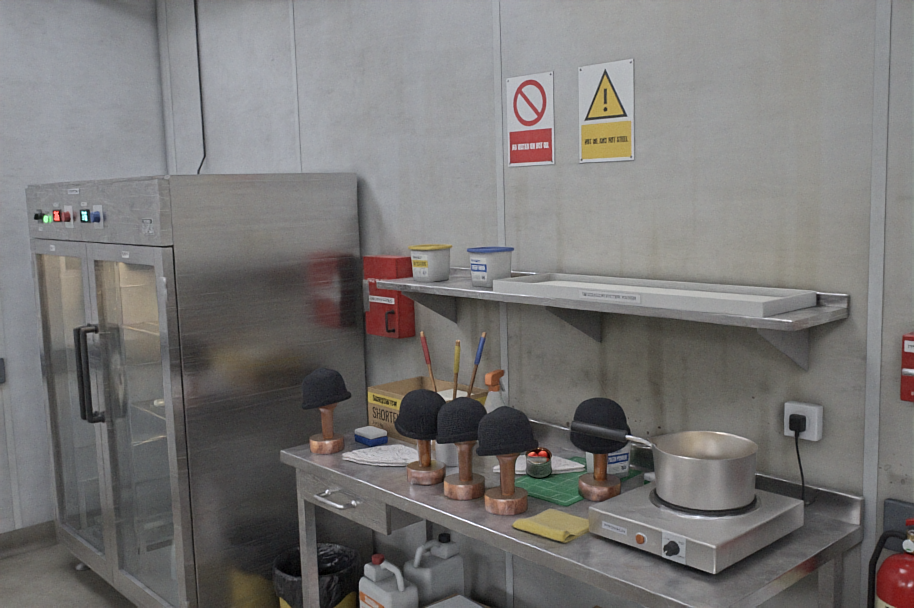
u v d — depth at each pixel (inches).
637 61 98.01
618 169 101.46
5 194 169.00
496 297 103.23
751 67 88.09
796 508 81.73
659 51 95.78
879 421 82.32
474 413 93.16
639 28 97.37
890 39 78.11
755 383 91.38
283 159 154.58
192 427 122.02
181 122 182.28
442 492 96.67
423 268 116.87
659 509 81.54
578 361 108.97
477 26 115.90
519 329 115.96
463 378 125.23
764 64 87.05
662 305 86.13
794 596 90.61
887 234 80.03
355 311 138.70
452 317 124.53
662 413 100.44
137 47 183.55
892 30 77.91
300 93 148.47
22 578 162.78
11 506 173.74
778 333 82.59
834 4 81.41
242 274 125.37
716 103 91.37
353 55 136.47
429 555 122.73
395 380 137.14
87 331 137.32
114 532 141.81
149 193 118.35
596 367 106.94
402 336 130.59
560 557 79.07
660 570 75.60
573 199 106.88
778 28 85.61
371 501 102.41
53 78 173.18
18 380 172.93
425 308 129.89
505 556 122.57
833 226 83.63
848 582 86.18
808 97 84.12
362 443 115.96
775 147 87.10
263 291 127.76
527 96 110.52
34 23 170.20
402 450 110.53
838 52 81.59
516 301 100.87
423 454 100.31
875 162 80.08
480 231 119.52
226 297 123.99
